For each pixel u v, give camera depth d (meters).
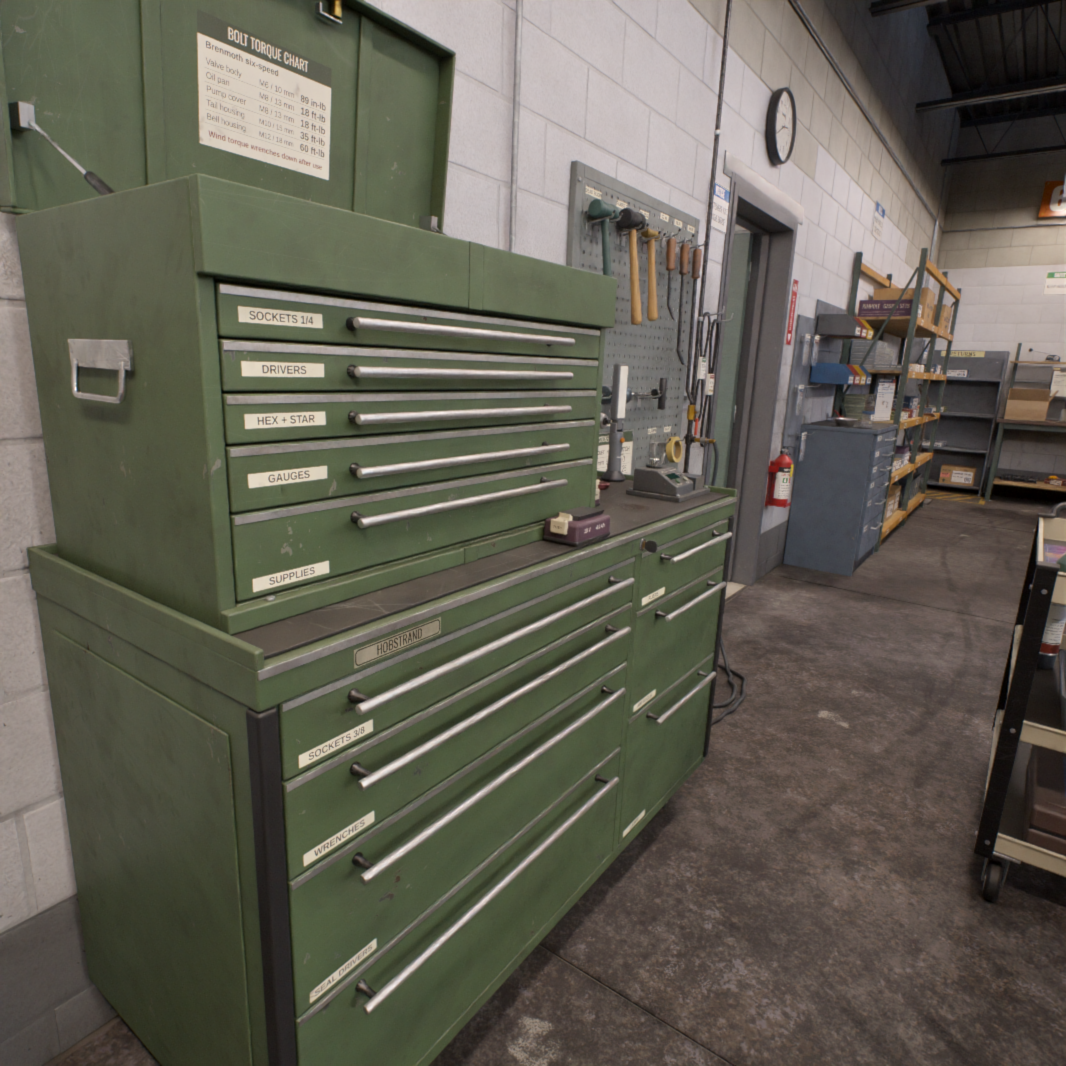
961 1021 1.403
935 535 5.818
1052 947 1.596
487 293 1.039
